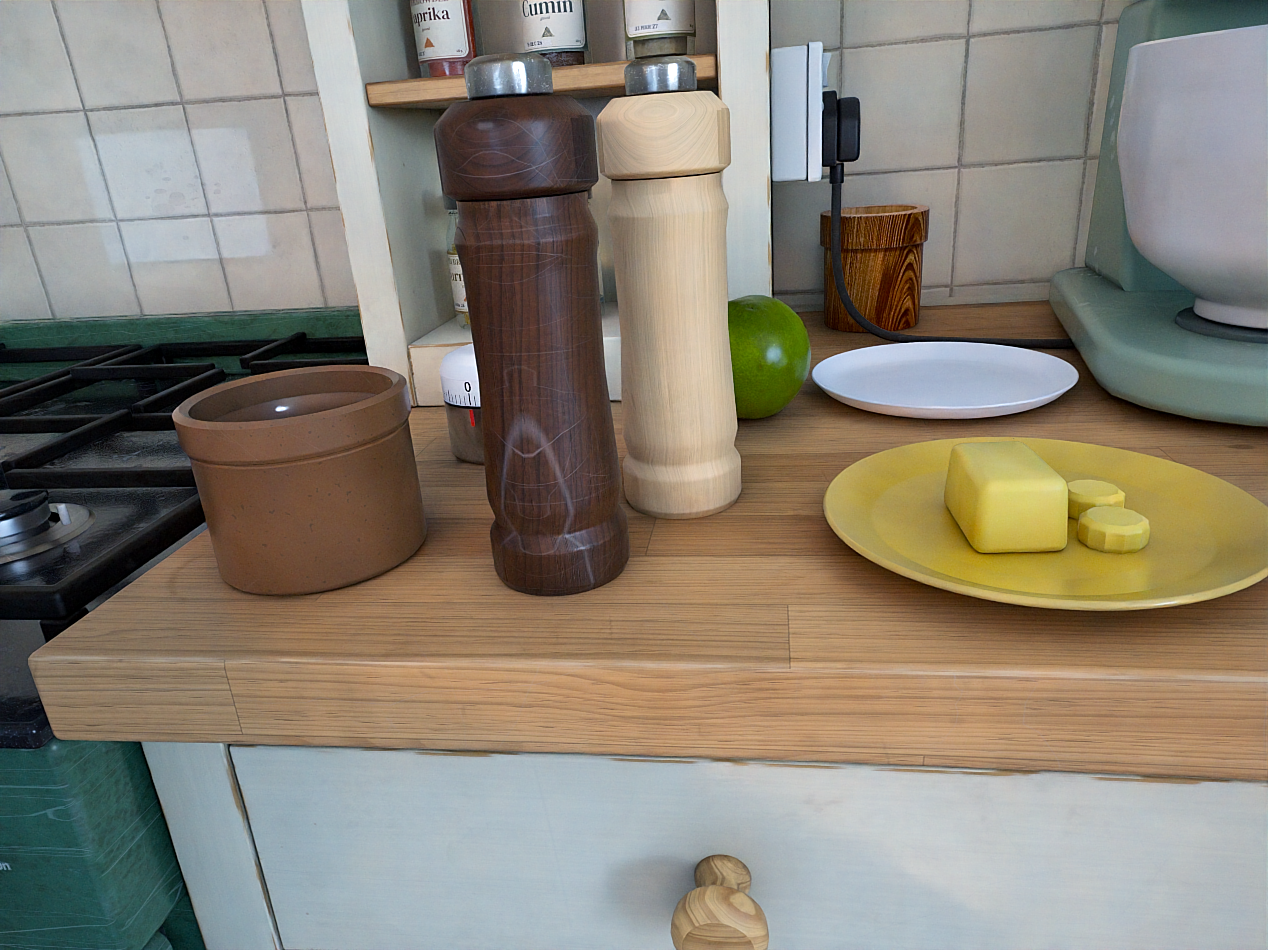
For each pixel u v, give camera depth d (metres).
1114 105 0.681
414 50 0.643
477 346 0.336
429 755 0.387
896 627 0.320
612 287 0.719
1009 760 0.302
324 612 0.360
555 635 0.331
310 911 0.432
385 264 0.599
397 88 0.560
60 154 0.904
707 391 0.403
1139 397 0.496
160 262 0.931
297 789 0.405
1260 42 0.425
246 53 0.843
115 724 0.351
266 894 0.435
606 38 0.653
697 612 0.339
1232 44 0.434
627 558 0.375
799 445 0.505
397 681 0.325
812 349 0.713
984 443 0.386
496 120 0.294
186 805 0.418
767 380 0.514
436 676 0.322
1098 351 0.535
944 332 0.735
